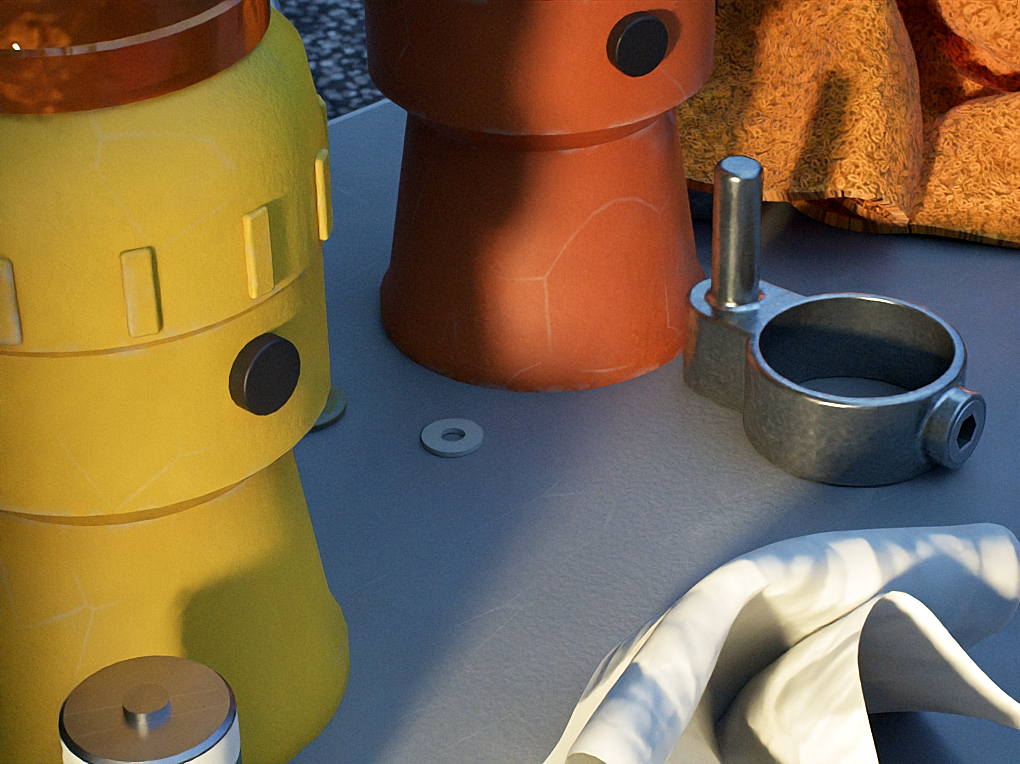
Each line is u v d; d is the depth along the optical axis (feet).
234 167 1.510
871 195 2.297
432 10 2.015
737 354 2.110
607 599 1.917
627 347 2.182
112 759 1.466
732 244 2.095
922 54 2.570
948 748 1.760
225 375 1.572
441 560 1.965
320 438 2.119
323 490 2.052
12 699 1.710
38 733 1.710
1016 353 2.216
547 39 1.998
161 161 1.477
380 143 2.600
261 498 1.696
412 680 1.837
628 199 2.133
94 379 1.534
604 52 2.013
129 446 1.564
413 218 2.188
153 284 1.498
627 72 2.015
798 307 2.136
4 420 1.555
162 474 1.582
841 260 2.367
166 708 1.499
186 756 1.470
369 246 2.409
